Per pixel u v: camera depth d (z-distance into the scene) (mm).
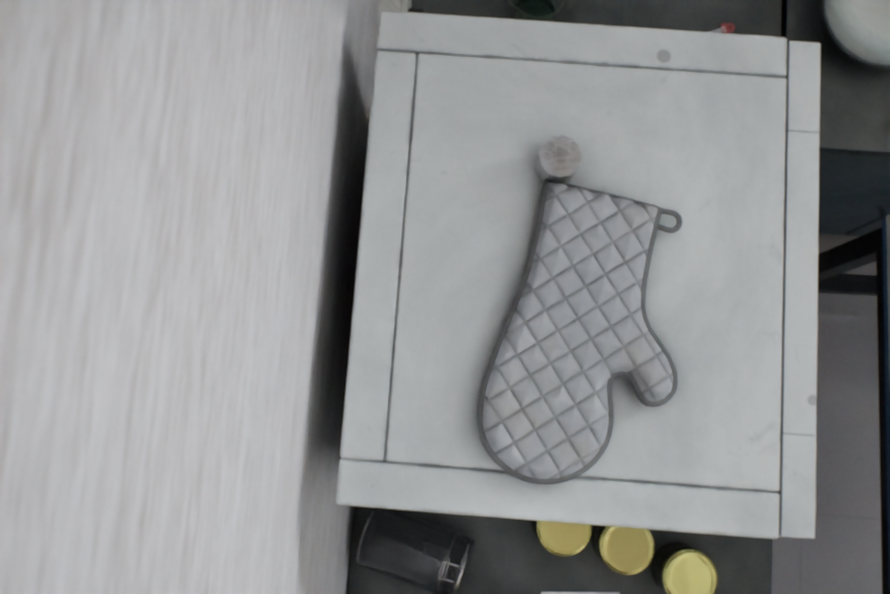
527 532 1424
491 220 887
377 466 852
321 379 967
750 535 840
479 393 849
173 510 459
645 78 907
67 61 301
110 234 349
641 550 1329
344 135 1010
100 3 324
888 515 1525
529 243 883
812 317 873
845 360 2305
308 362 868
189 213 450
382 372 865
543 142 898
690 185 890
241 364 587
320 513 1038
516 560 1418
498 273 879
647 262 861
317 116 817
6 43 261
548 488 848
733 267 877
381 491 849
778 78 906
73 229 315
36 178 285
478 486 848
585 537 1333
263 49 585
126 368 377
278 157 657
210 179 483
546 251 855
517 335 843
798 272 879
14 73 267
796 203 890
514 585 1412
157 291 410
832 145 1514
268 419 691
